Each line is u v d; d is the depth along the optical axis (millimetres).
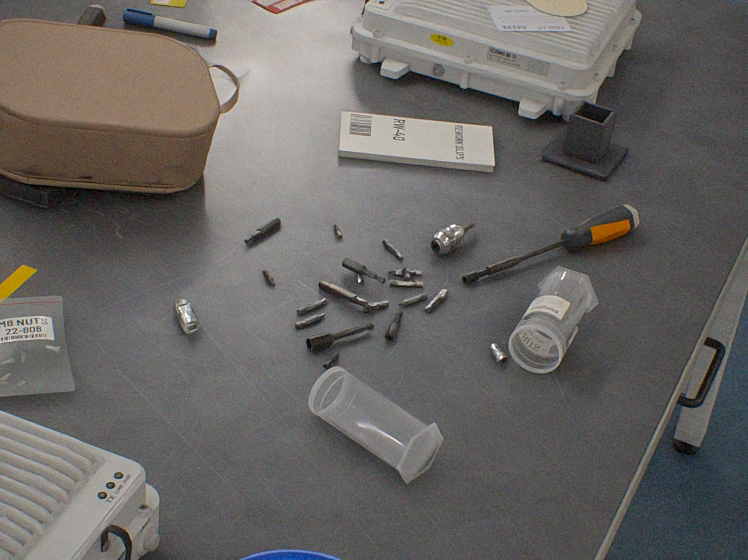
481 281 1840
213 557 1444
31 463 1375
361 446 1587
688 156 2125
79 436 1555
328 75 2201
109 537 1360
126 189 1883
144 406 1601
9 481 1354
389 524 1502
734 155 2141
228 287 1778
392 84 2199
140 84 1890
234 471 1538
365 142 2047
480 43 2152
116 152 1839
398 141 2058
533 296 1827
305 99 2140
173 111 1871
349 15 2357
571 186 2031
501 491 1555
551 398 1680
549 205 1989
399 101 2163
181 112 1875
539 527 1520
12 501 1341
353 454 1576
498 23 2161
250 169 1983
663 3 2508
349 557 1462
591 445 1625
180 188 1913
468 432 1621
